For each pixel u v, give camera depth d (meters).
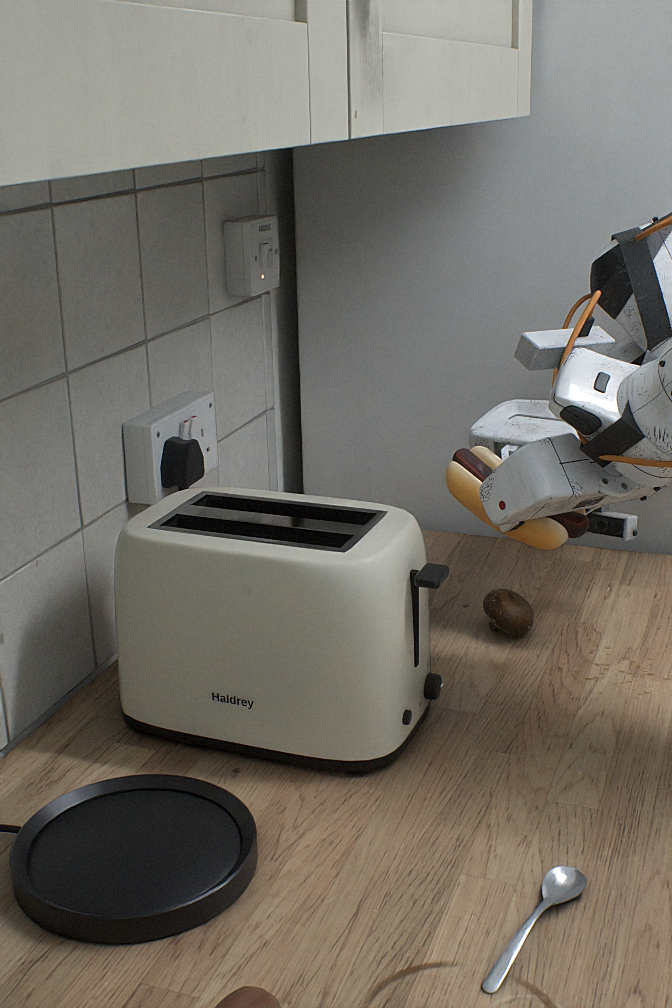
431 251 1.449
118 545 1.022
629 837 0.902
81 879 0.842
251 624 0.973
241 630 0.978
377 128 0.836
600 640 1.225
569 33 1.317
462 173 1.406
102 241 1.120
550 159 1.367
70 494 1.109
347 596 0.941
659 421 0.901
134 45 0.516
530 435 1.182
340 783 0.983
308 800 0.960
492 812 0.939
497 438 1.194
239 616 0.975
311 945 0.796
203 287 1.330
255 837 0.876
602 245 1.378
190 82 0.568
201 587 0.982
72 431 1.106
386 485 1.570
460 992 0.751
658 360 0.901
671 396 0.880
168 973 0.773
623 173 1.345
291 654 0.967
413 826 0.923
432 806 0.948
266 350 1.516
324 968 0.774
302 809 0.948
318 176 1.467
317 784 0.982
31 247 1.013
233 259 1.370
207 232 1.326
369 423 1.550
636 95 1.314
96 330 1.125
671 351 0.883
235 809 0.917
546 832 0.911
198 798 0.939
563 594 1.338
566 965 0.771
